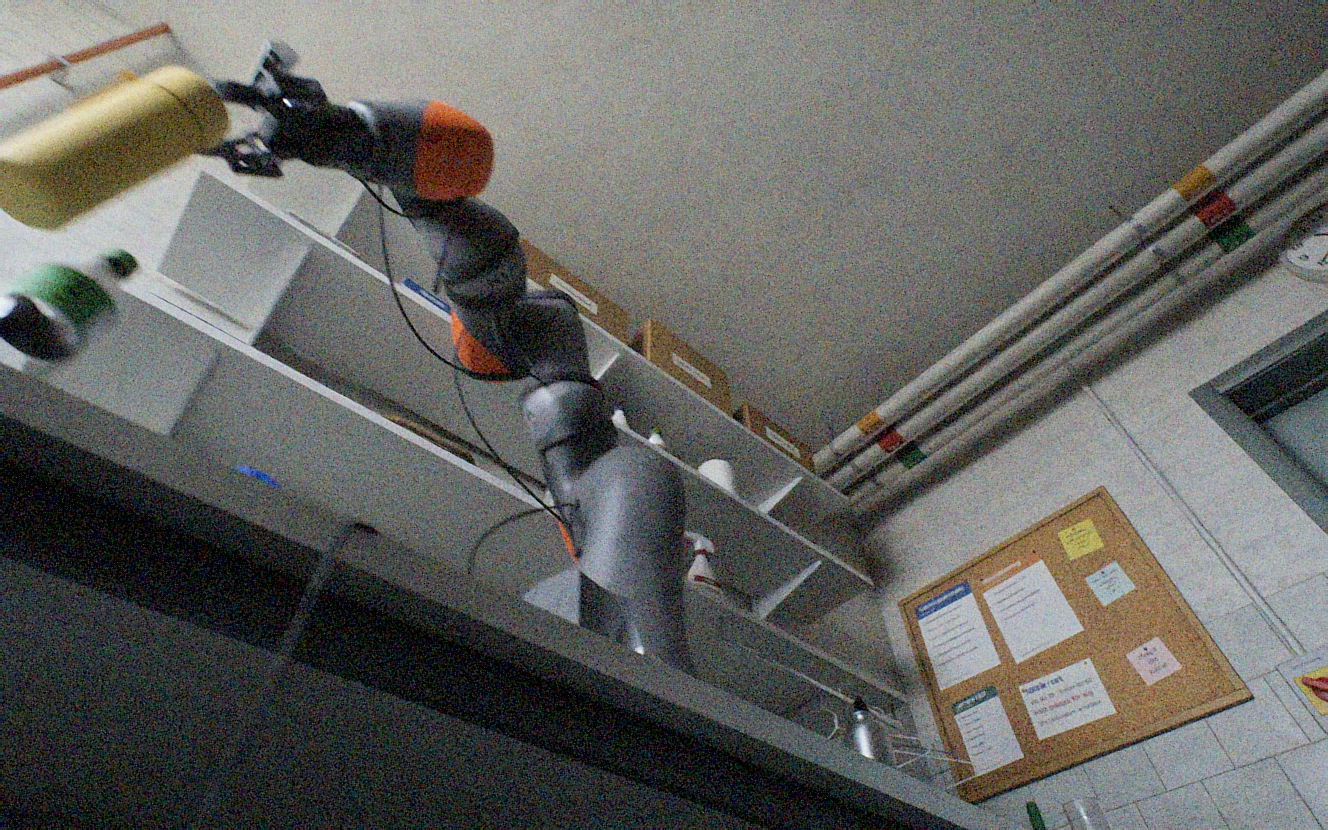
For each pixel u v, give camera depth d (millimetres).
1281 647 1547
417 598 520
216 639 551
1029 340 2125
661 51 1763
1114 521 1966
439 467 1138
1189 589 1750
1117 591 1862
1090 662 1823
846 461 2475
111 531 442
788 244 2101
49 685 592
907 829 799
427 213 1037
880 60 1781
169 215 1415
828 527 2595
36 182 537
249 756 678
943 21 1726
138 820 772
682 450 2011
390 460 1127
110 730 643
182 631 544
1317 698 1403
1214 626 1665
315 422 1075
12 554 410
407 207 1033
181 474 450
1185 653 1670
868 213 2041
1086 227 2075
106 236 1286
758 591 1914
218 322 1334
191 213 1213
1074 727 1774
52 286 549
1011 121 1879
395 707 621
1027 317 2077
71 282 562
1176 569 1796
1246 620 1622
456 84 1808
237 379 1021
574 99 1834
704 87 1818
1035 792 1781
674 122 1873
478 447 1567
